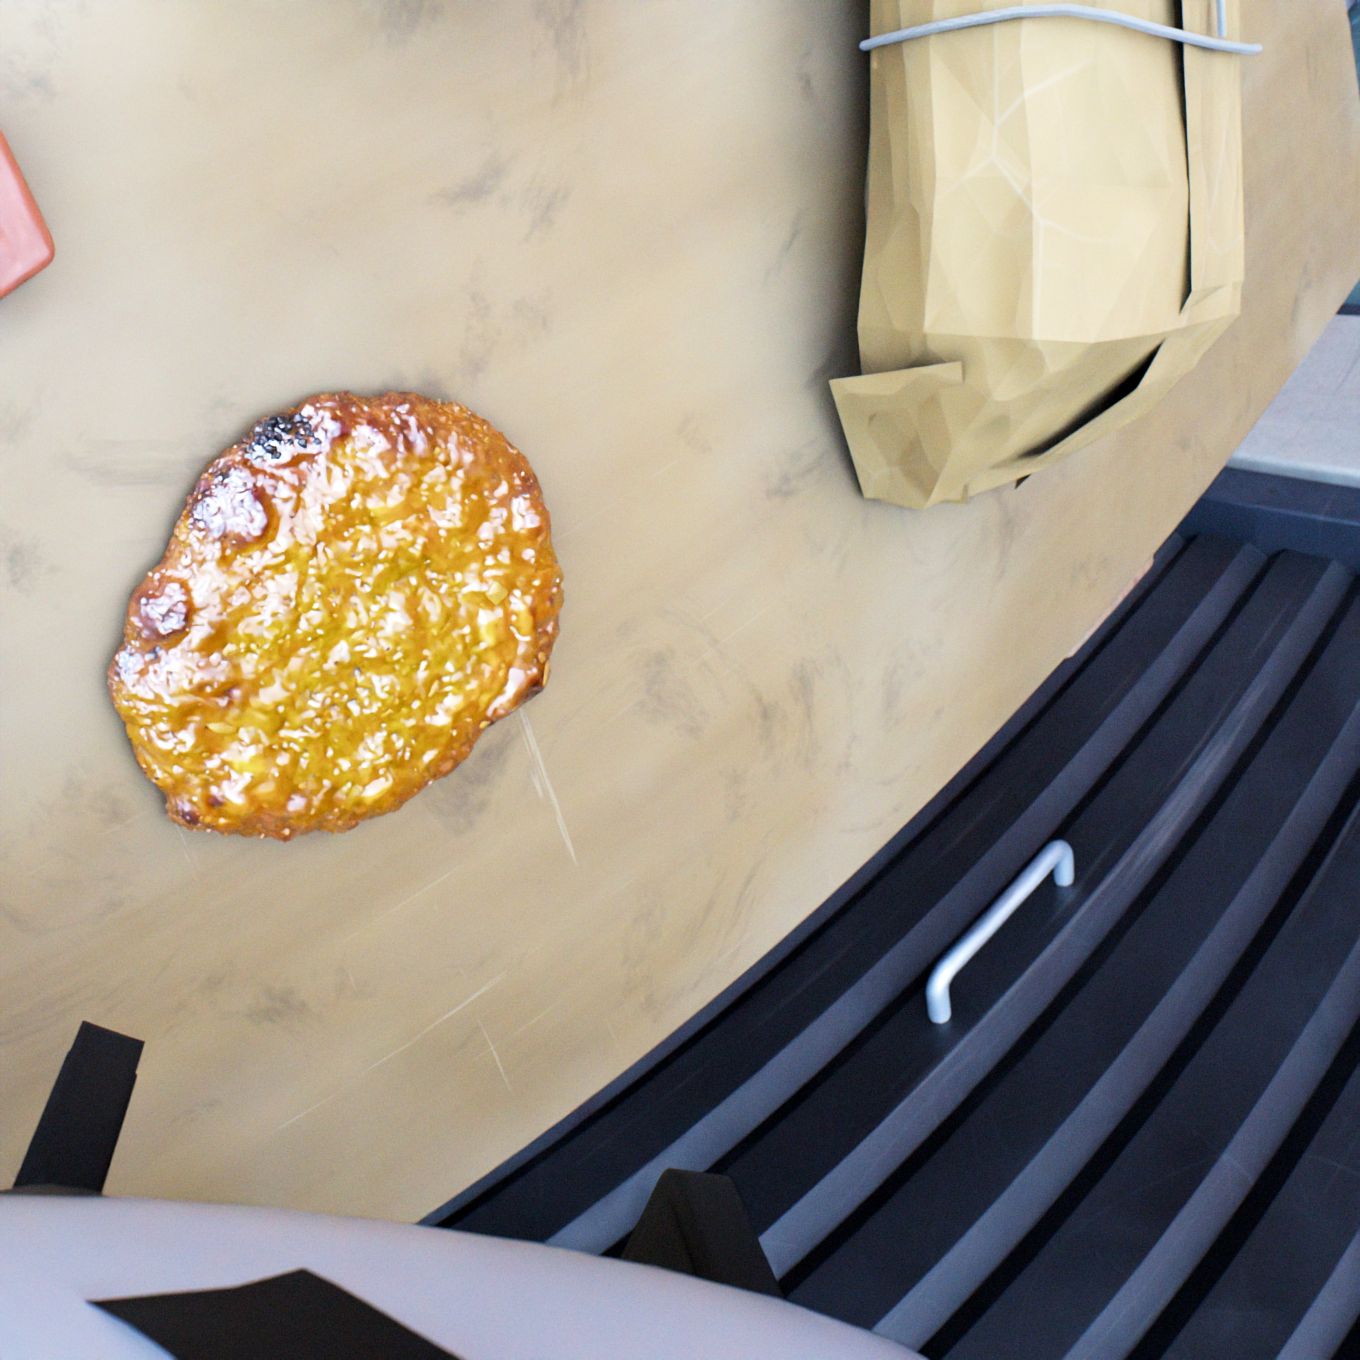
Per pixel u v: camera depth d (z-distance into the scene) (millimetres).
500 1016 235
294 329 218
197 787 194
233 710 198
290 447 207
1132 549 371
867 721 297
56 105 197
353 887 219
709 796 267
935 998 508
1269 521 775
